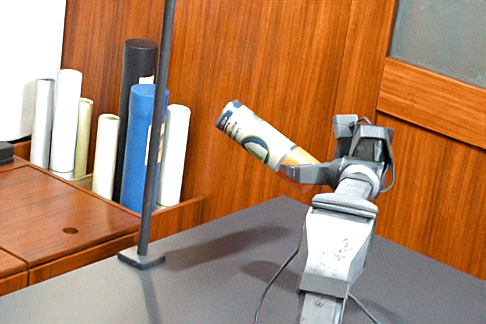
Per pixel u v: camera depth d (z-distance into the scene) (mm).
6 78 3185
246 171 3012
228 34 2963
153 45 3048
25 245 2748
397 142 2692
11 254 2711
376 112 2701
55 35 3265
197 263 2375
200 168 3097
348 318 2254
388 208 2739
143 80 3051
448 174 2633
